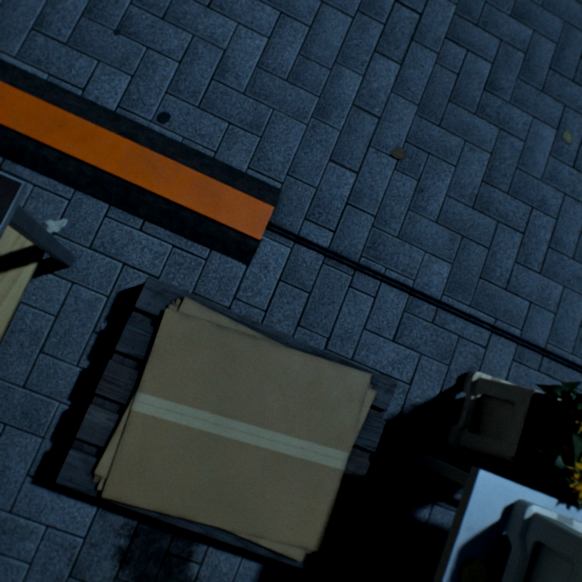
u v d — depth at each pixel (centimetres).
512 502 132.6
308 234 182.1
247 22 184.4
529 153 204.2
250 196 173.5
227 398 154.7
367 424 165.3
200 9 181.1
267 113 182.8
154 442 149.2
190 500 149.9
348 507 161.6
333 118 187.8
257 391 156.7
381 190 189.3
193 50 179.2
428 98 196.9
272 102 183.5
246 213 172.6
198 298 157.8
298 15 188.7
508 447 158.1
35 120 161.1
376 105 192.2
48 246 131.1
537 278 199.8
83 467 146.7
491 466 188.7
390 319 185.5
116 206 168.9
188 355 153.4
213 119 178.6
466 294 192.8
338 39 191.3
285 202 181.3
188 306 155.2
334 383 161.9
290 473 156.6
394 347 185.0
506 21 207.7
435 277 190.8
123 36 175.0
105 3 174.3
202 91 178.6
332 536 162.0
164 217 170.3
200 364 153.9
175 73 177.7
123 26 174.9
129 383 151.4
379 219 188.1
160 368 151.4
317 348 164.1
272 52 185.3
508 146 202.5
